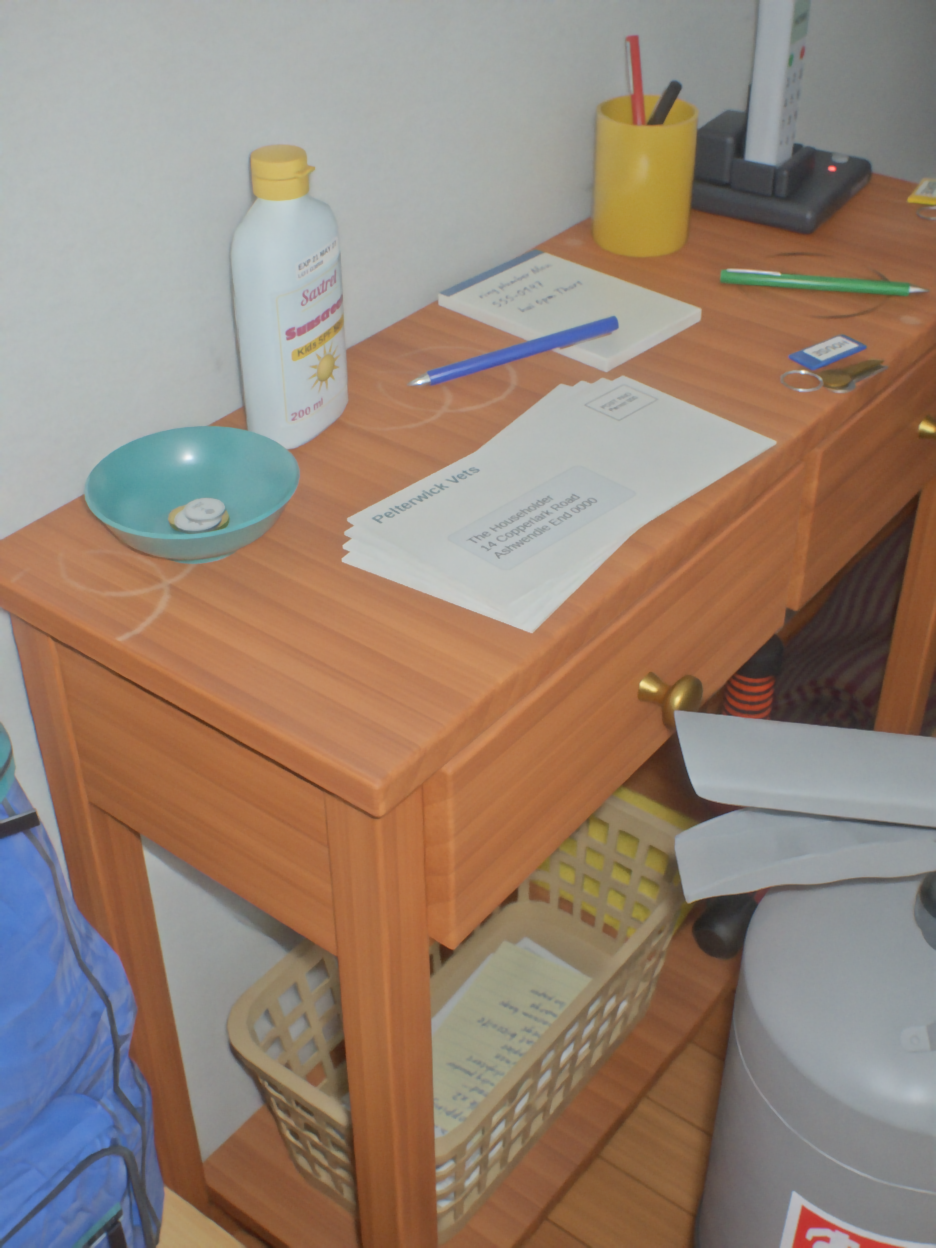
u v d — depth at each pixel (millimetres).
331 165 938
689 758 673
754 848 733
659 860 1411
